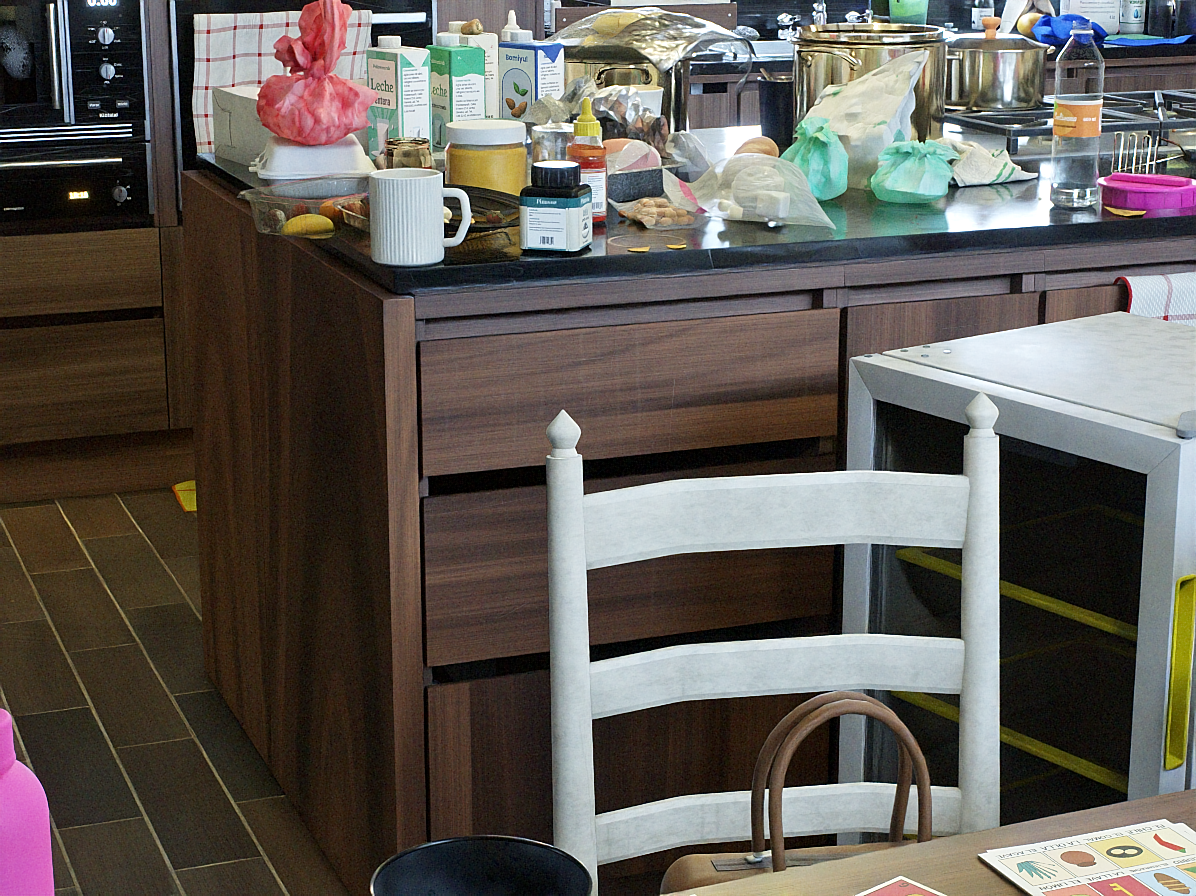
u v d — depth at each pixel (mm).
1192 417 2287
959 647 1974
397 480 2816
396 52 3487
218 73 4914
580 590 1896
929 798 1759
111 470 5180
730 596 3028
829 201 3305
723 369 2945
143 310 5110
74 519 4990
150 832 3409
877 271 2993
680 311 2960
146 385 5102
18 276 4942
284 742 3505
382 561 2868
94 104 4890
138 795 3542
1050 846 1549
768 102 3918
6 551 4764
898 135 3408
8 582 4564
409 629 2870
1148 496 2271
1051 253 3085
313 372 3110
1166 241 3149
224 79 4918
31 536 4867
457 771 2942
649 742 3036
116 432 5102
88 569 4645
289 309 3206
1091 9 6149
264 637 3569
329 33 3280
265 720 3621
